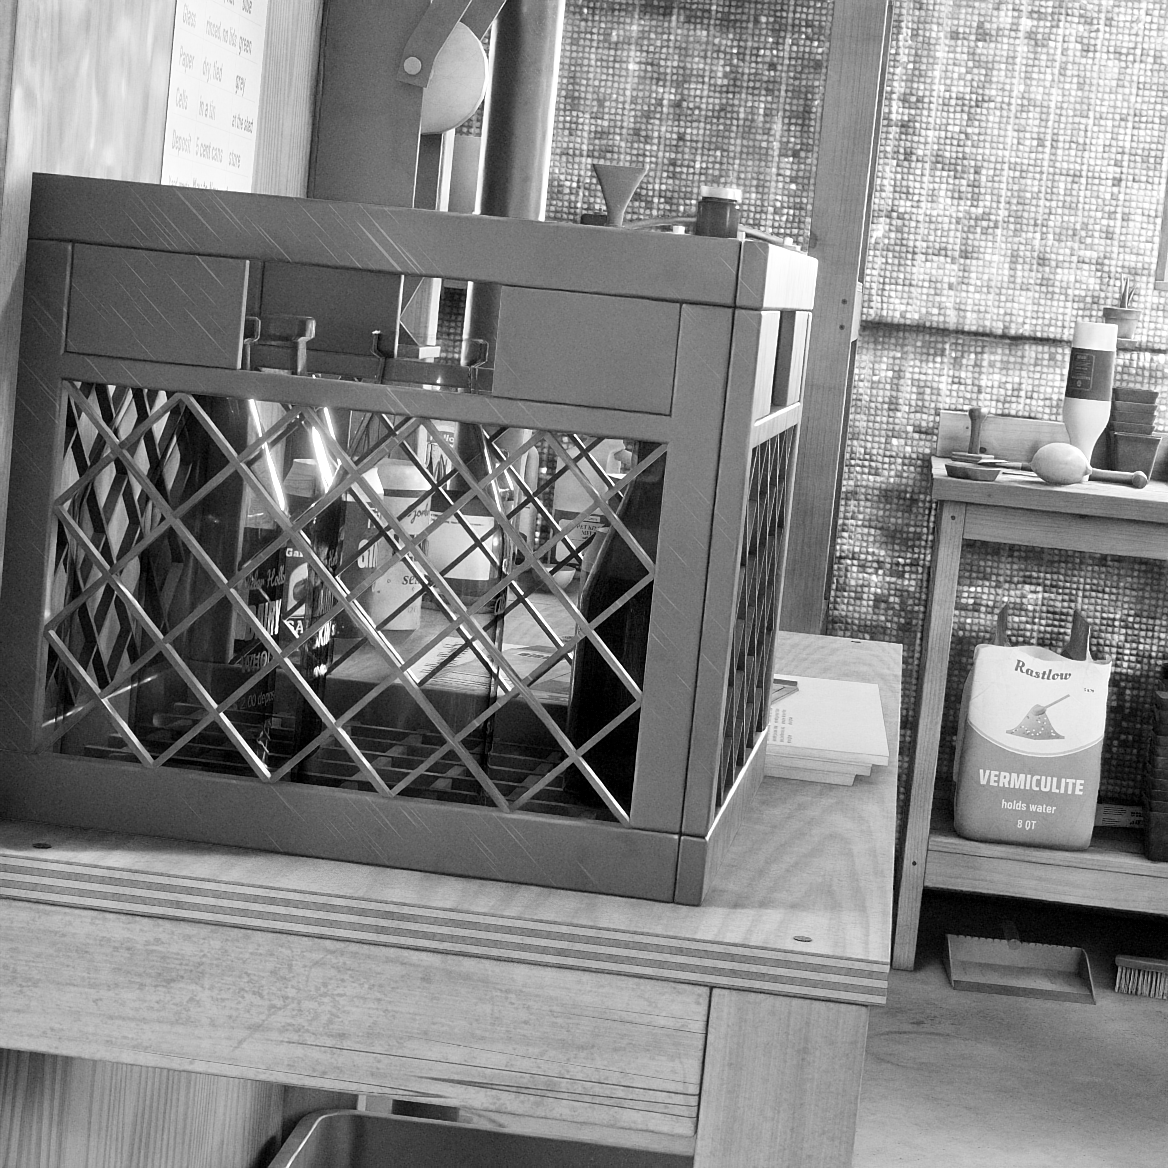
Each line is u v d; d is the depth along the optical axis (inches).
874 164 209.79
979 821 192.85
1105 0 217.08
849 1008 44.66
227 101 67.70
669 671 46.70
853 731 63.96
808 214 221.32
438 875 47.52
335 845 47.79
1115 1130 159.85
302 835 47.85
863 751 61.24
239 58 68.40
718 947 44.80
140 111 60.49
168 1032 45.98
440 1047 45.48
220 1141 79.86
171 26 62.18
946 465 190.32
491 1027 45.35
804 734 62.87
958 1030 178.67
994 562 216.14
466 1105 45.54
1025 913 215.81
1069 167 218.61
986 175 219.48
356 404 47.01
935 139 219.72
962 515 189.80
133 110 59.95
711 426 46.21
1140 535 188.73
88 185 47.30
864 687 71.45
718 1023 44.92
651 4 221.09
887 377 215.56
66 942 46.03
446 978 45.36
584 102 222.42
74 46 55.41
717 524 46.36
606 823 47.29
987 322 220.60
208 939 45.75
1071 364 196.13
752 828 54.42
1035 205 219.22
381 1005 45.53
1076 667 192.57
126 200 47.24
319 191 77.55
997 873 192.05
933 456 214.54
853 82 187.25
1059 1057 174.53
